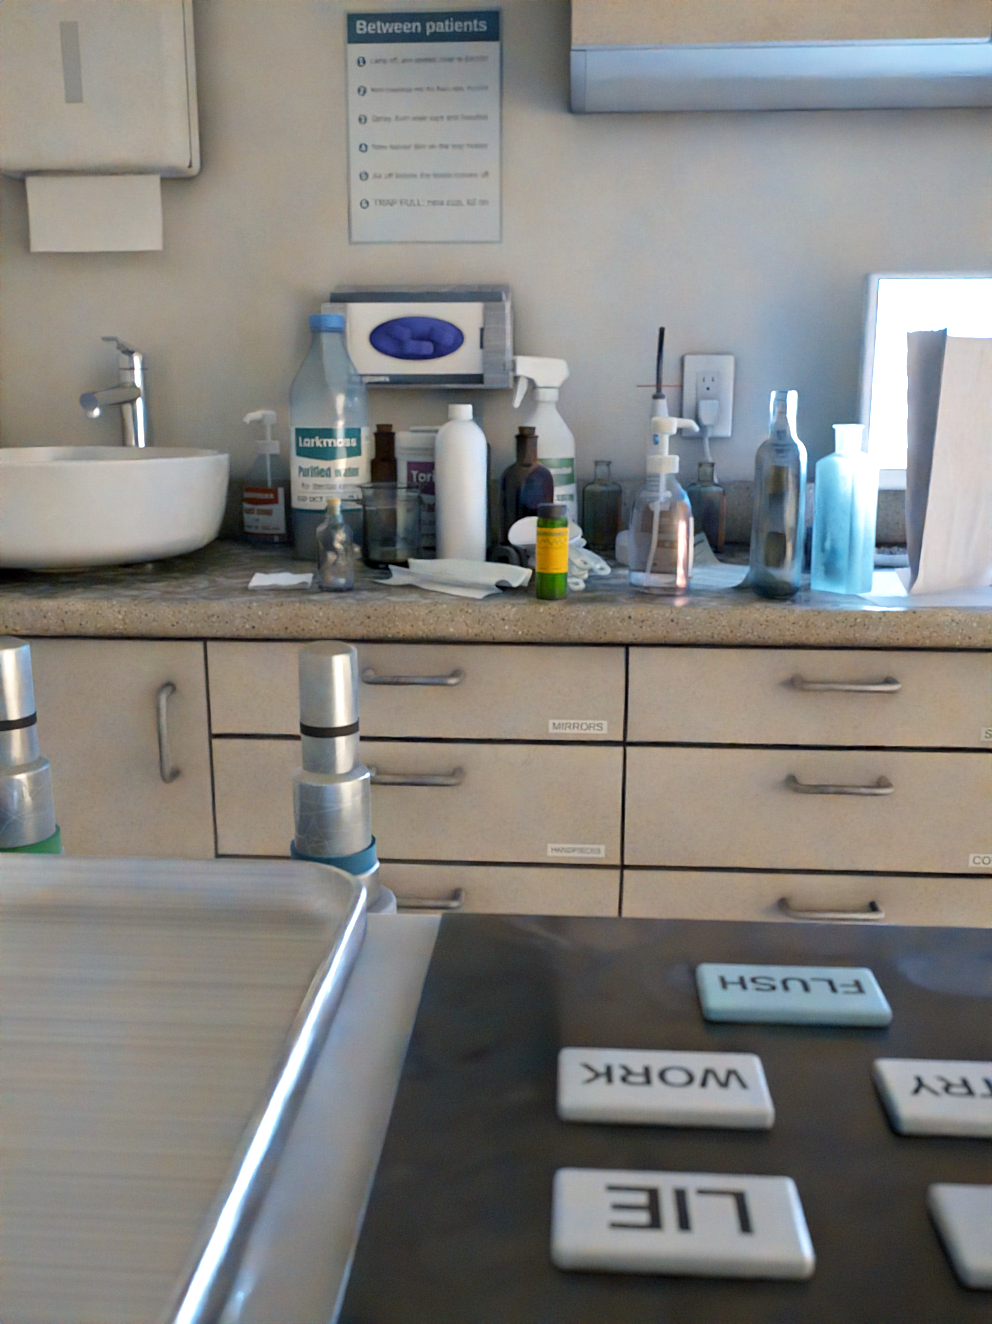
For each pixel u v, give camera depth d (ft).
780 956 0.858
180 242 5.669
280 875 0.935
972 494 4.267
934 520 4.216
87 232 5.493
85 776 4.352
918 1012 0.781
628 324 5.618
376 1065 0.736
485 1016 0.775
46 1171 0.620
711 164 5.444
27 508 4.312
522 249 5.576
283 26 5.435
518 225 5.554
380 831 4.324
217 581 4.566
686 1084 0.677
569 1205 0.576
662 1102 0.660
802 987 0.787
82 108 5.240
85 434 5.896
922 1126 0.649
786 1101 0.682
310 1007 0.714
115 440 5.893
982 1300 0.532
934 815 4.177
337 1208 0.607
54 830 1.109
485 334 5.403
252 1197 0.574
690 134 5.422
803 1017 0.764
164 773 4.200
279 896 0.937
